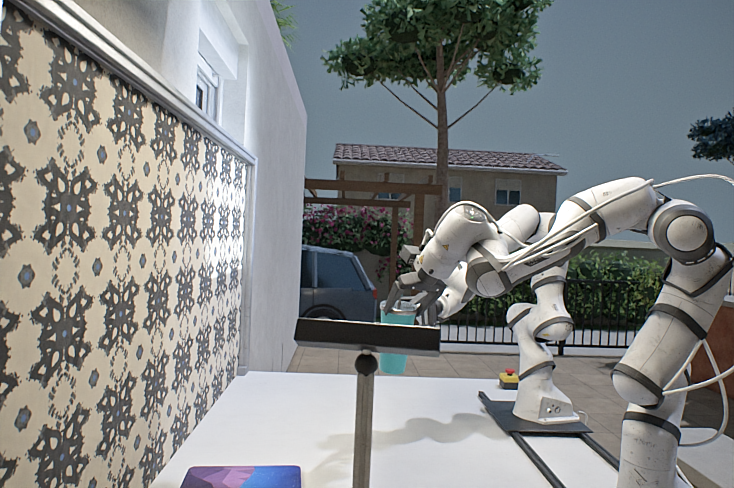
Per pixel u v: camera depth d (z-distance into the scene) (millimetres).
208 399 1718
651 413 1070
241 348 2201
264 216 3178
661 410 1068
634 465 1051
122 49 881
